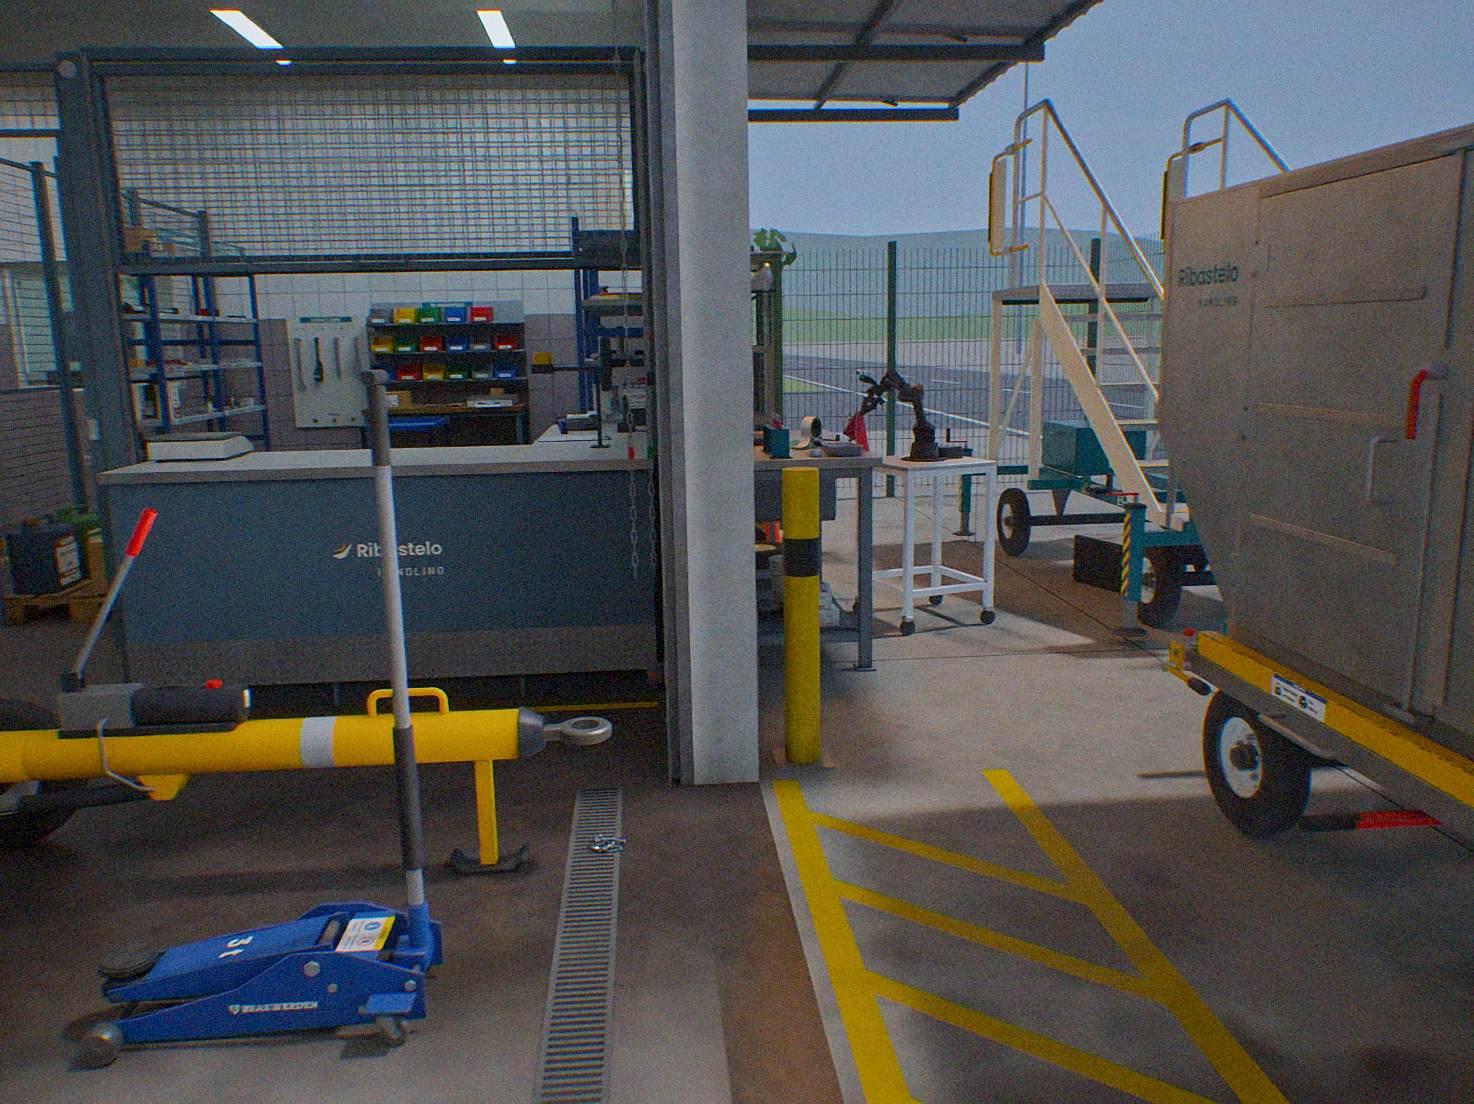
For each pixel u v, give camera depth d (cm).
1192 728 386.6
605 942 256.1
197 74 407.6
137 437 432.9
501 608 426.4
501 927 264.0
